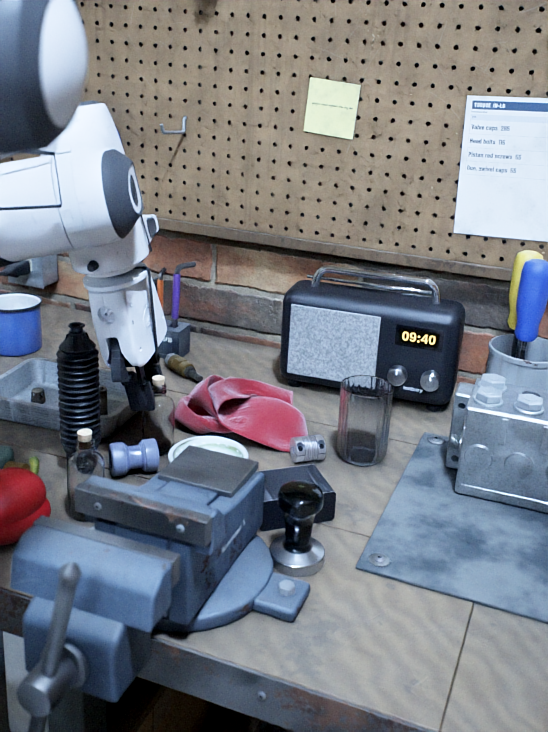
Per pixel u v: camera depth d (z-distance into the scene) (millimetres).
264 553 859
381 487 1025
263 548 867
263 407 1114
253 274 1404
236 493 823
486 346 1298
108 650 636
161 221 1400
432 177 1219
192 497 803
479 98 1159
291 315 1227
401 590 846
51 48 426
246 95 1281
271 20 1231
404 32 1170
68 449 1007
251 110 1286
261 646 763
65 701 886
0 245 815
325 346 1227
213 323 1463
